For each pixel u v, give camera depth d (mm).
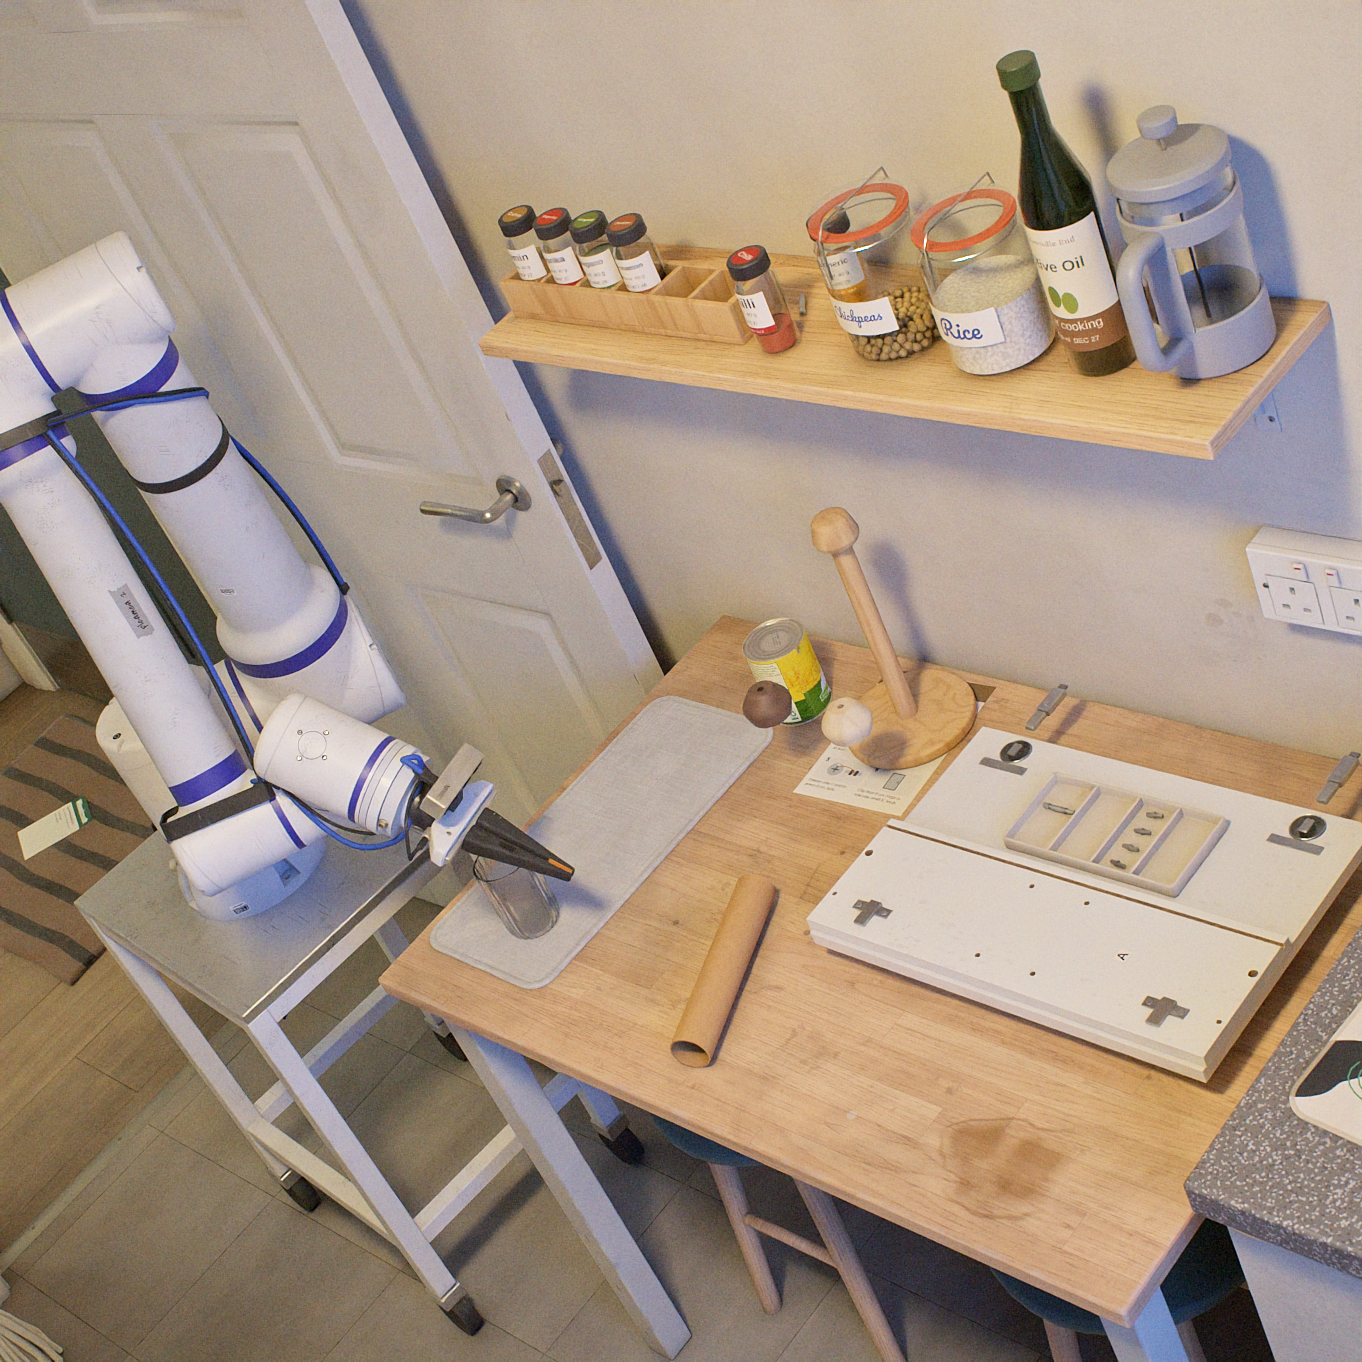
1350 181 1843
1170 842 2231
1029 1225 2022
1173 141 1844
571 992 2468
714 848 2561
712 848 2562
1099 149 1991
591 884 2585
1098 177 2014
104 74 2730
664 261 2344
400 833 2440
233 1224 3490
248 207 2738
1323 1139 1783
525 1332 3125
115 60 2694
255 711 2814
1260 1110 1826
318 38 2420
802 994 2339
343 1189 3163
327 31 2418
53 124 2900
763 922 2415
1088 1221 2003
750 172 2310
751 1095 2260
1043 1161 2069
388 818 2408
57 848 4443
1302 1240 1736
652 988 2426
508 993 2503
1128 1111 2077
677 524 2854
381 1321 3234
